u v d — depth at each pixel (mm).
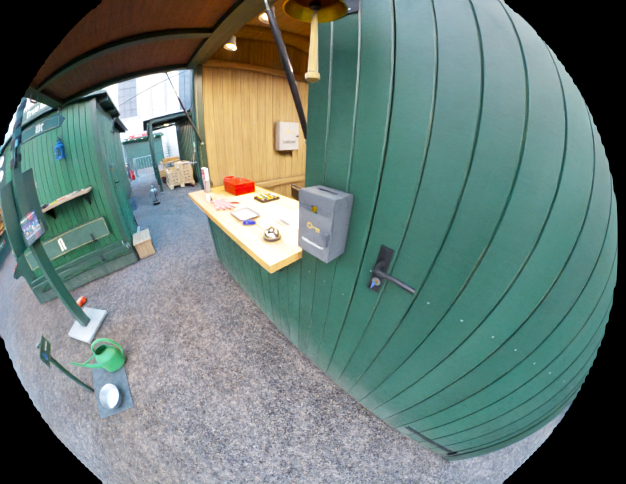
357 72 352
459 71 203
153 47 520
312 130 524
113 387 711
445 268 378
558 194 145
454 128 267
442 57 210
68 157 957
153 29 360
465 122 246
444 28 164
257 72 1455
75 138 940
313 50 275
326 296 770
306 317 972
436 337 439
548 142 130
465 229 320
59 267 1142
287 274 955
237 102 1497
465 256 334
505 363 276
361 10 246
